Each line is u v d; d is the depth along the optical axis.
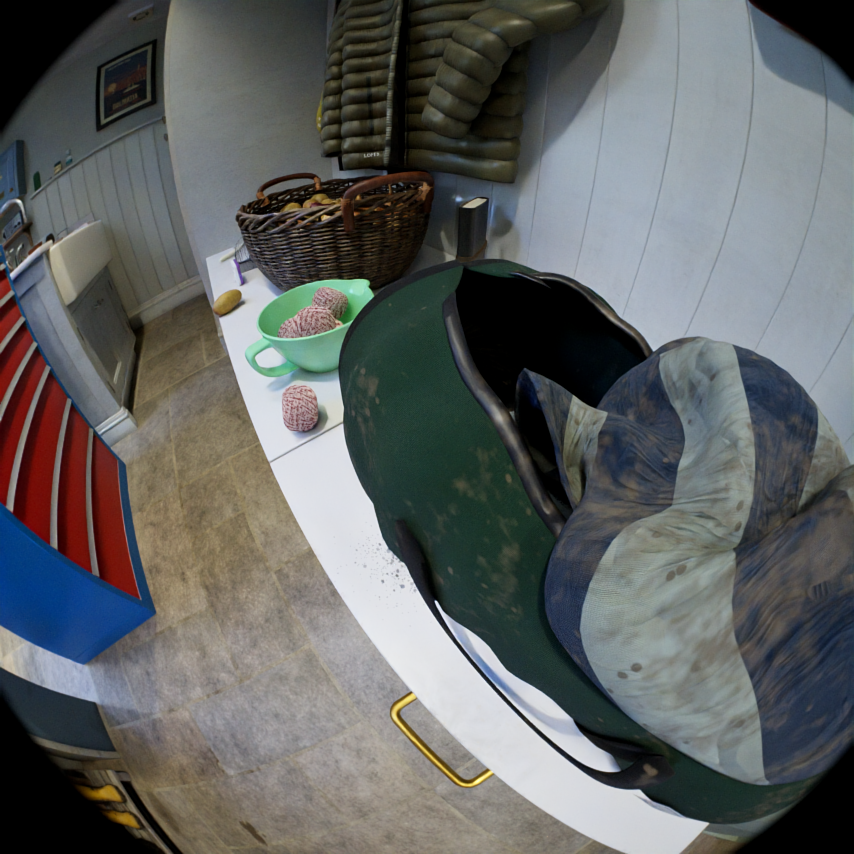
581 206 0.505
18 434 0.262
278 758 0.370
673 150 0.308
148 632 0.503
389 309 0.221
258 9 0.357
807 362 0.280
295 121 0.885
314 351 0.424
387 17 0.367
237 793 0.253
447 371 0.178
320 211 0.475
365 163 0.709
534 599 0.137
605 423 0.155
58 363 0.599
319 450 0.397
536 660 0.132
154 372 1.267
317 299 0.483
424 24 0.347
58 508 0.358
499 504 0.150
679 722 0.055
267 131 0.845
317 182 0.790
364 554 0.309
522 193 0.588
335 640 0.610
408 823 0.285
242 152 0.843
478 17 0.251
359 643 0.611
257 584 0.680
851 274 0.153
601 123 0.369
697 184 0.313
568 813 0.112
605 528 0.101
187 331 1.525
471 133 0.513
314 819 0.256
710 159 0.269
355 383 0.196
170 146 0.615
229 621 0.596
